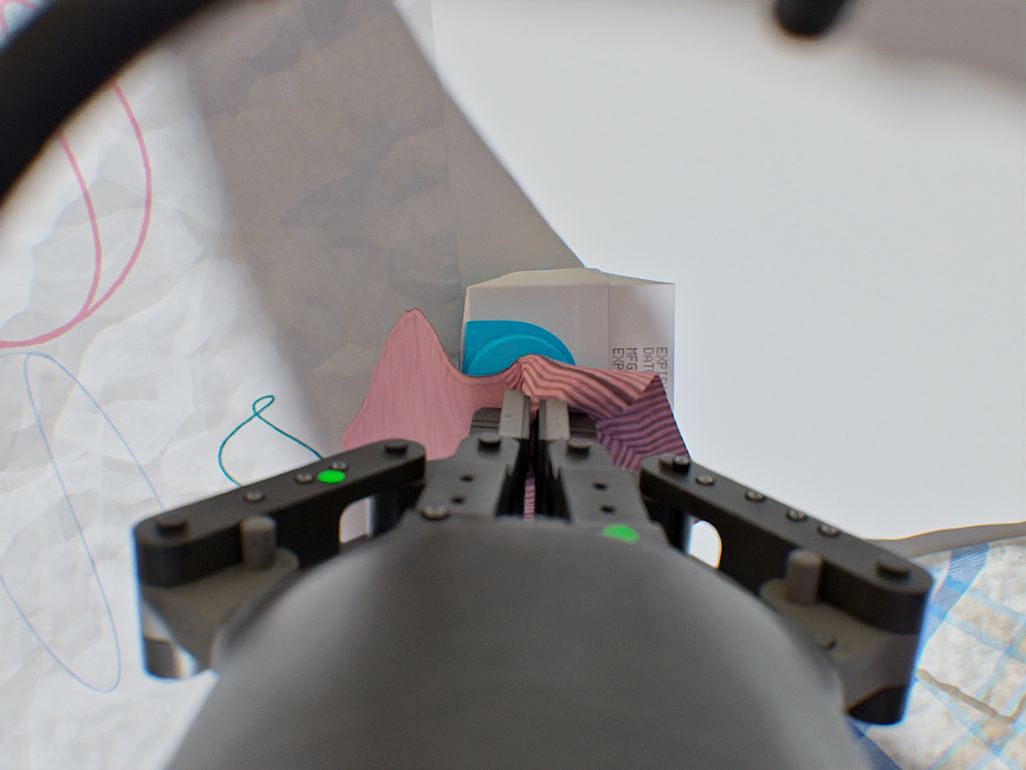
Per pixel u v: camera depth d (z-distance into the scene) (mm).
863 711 136
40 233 365
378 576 80
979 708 406
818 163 375
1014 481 398
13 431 375
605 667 64
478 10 360
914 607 129
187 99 360
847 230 379
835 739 73
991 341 389
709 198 375
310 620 78
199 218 367
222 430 379
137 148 362
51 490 380
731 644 75
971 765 413
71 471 379
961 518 399
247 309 373
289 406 379
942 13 368
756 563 149
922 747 411
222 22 356
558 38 363
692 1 363
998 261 384
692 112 370
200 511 141
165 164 363
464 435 238
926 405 391
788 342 385
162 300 371
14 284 367
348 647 70
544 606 71
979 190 379
